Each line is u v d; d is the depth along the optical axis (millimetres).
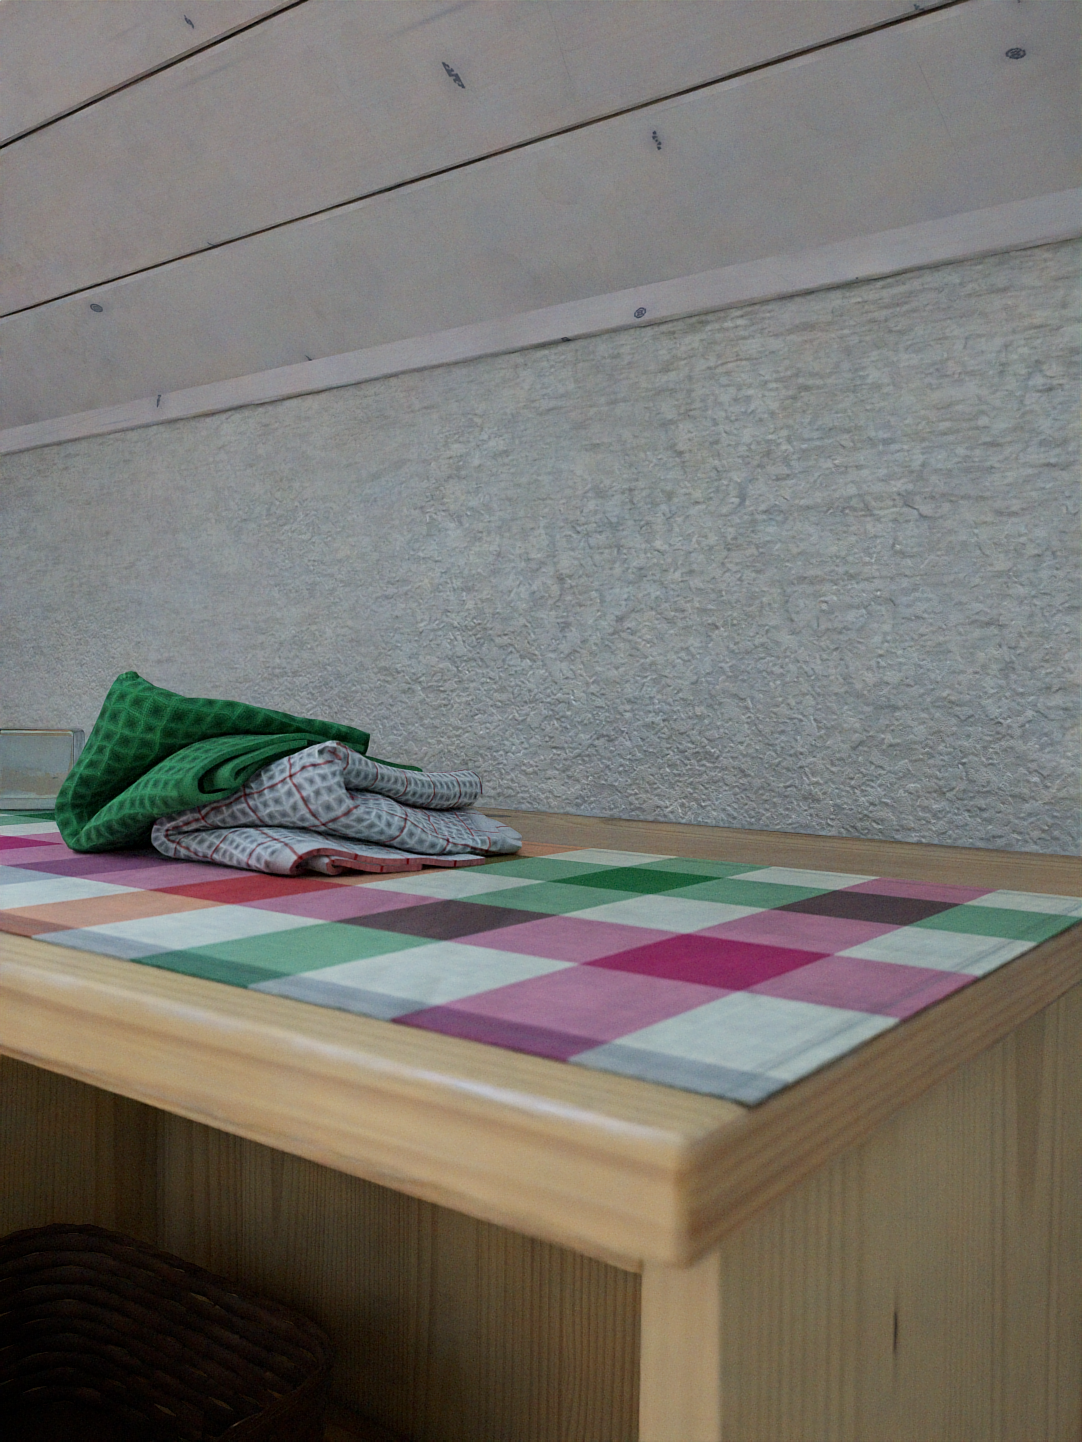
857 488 681
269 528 975
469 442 851
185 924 384
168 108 780
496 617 835
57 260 948
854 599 682
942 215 643
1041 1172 421
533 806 816
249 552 989
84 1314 883
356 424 917
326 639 935
